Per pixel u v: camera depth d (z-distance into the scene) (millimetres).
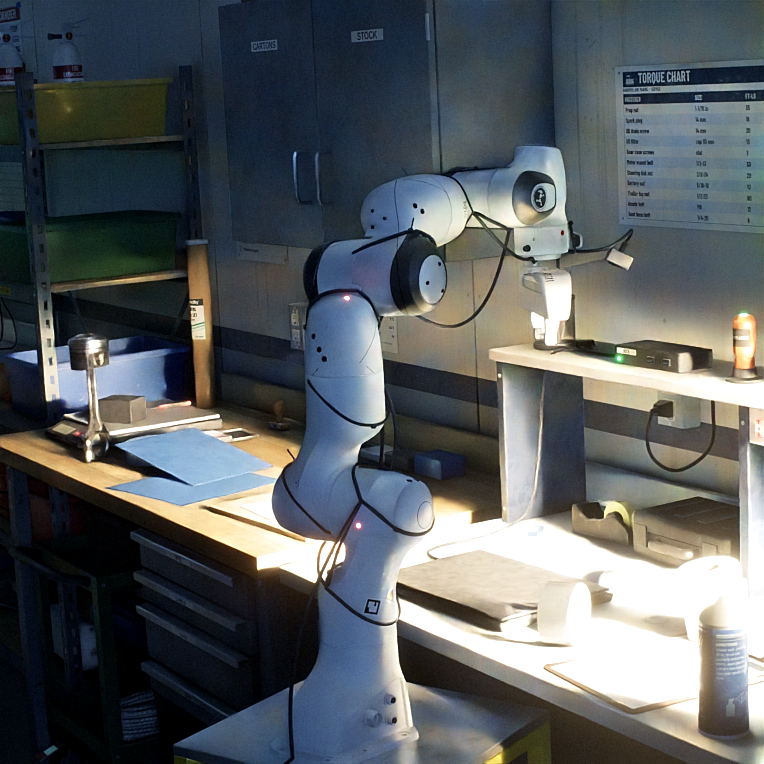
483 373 3723
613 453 3380
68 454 4122
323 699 2362
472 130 3287
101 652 4012
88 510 4226
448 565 2918
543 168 2719
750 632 2566
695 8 3016
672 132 3106
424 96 3243
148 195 5071
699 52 3023
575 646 2546
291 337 4345
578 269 3396
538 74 3357
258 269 4543
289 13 3632
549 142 3392
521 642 2577
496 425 3708
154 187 5028
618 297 3303
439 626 2673
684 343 3160
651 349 2923
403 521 2310
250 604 3251
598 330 3368
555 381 3289
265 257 4494
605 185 3291
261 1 3728
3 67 4843
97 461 4025
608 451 3392
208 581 3381
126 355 4748
